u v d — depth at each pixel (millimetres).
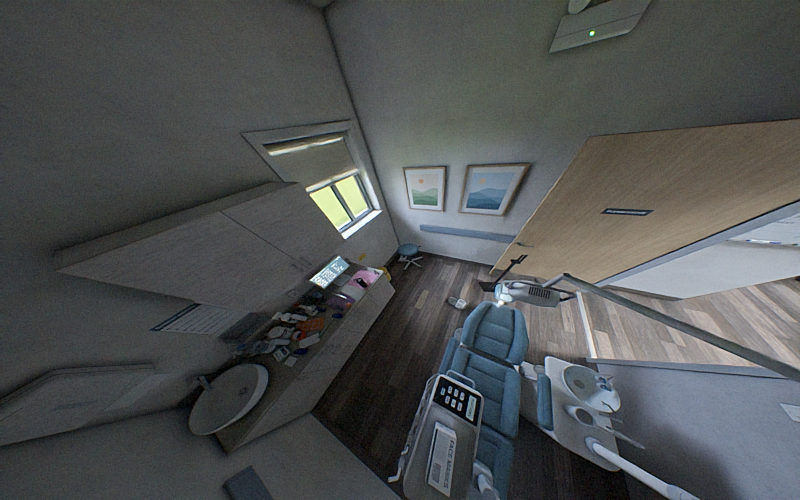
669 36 669
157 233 572
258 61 827
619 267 1520
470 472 678
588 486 1066
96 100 547
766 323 1591
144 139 640
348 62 1133
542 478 1111
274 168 1025
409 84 1107
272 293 999
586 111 914
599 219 1225
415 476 687
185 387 1018
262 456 955
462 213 1868
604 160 940
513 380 1108
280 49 880
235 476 794
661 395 1006
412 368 1705
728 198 886
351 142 1496
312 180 1355
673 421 923
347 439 1361
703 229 1042
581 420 827
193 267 671
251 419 966
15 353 570
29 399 572
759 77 669
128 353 783
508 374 1147
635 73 764
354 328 1673
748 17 591
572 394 964
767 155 729
